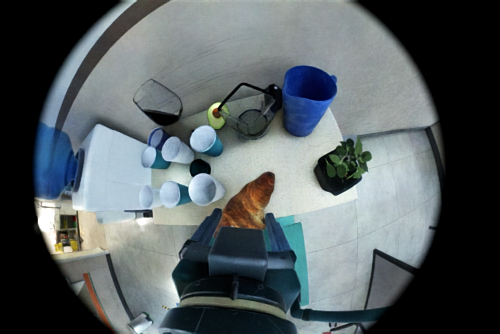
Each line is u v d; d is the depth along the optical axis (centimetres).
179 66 25.2
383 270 40.0
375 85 29.9
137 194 45.9
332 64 26.2
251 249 6.5
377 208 76.6
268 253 8.8
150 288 113.3
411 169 67.4
